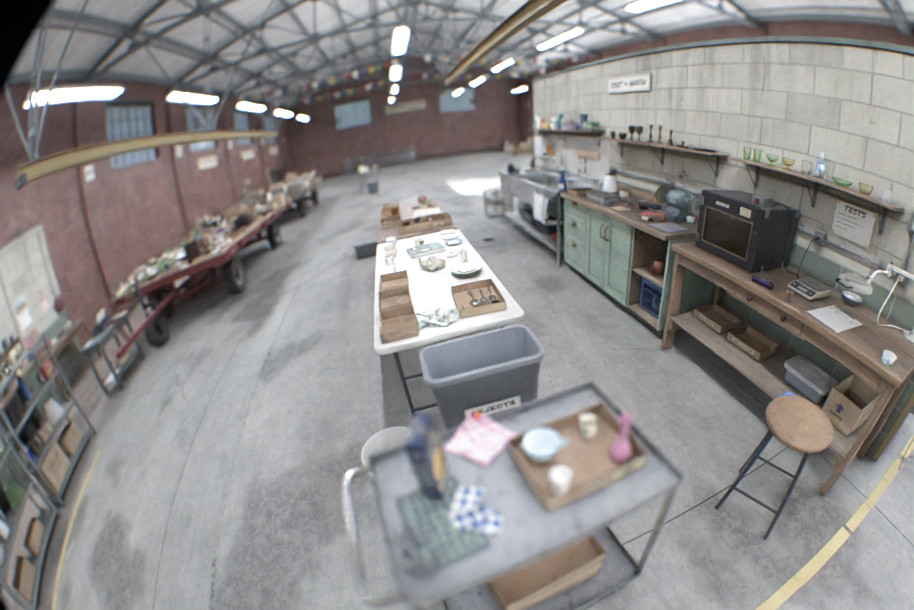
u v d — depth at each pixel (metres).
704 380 2.529
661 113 2.867
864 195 1.363
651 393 2.433
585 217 3.507
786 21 5.546
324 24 7.819
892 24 3.155
